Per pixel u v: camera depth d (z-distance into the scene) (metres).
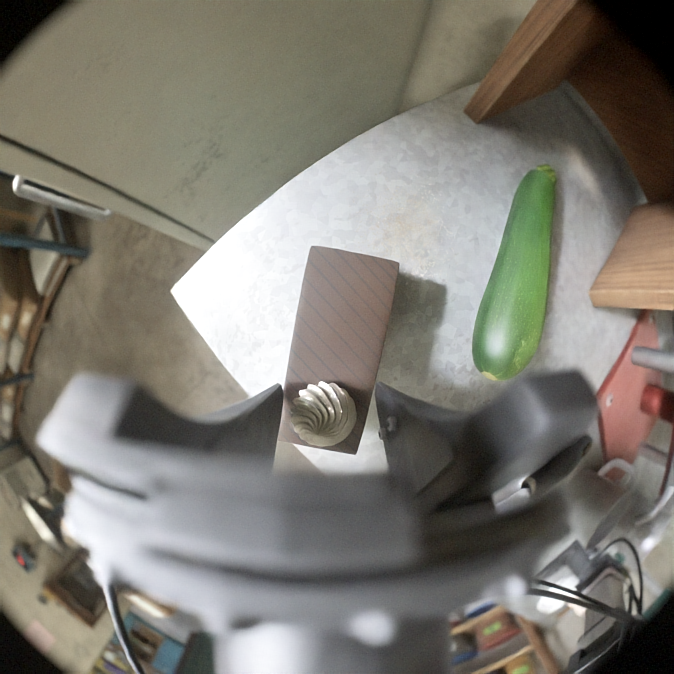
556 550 0.215
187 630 1.472
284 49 0.200
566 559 0.199
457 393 0.190
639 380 0.172
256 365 0.191
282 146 0.431
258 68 0.215
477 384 0.189
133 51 0.085
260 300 0.186
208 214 0.473
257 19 0.130
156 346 1.066
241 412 0.085
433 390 0.190
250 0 0.096
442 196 0.175
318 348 0.147
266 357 0.191
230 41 0.147
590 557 0.158
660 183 0.081
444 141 0.169
